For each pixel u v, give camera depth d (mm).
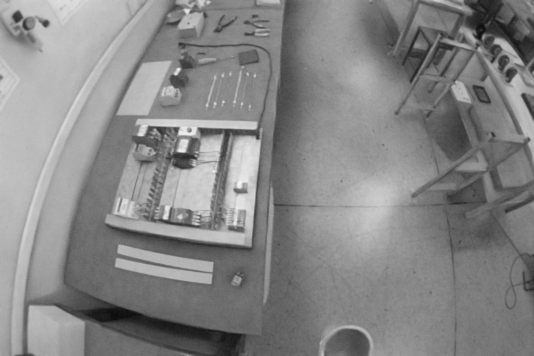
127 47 1056
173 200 775
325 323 1221
